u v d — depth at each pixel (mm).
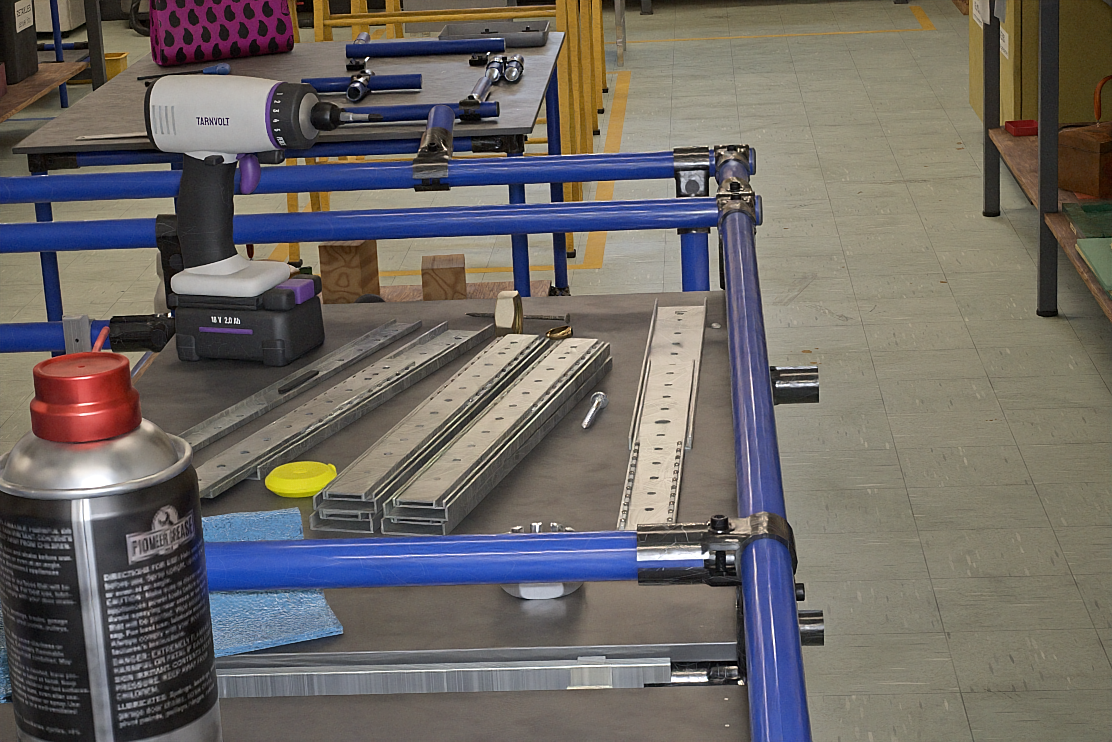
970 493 4299
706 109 8262
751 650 1166
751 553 1285
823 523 4186
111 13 11431
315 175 2399
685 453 1705
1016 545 4034
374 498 1581
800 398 2194
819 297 5701
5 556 1091
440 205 6942
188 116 1955
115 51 10406
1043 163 5335
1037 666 3545
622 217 2158
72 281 6251
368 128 4032
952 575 3916
